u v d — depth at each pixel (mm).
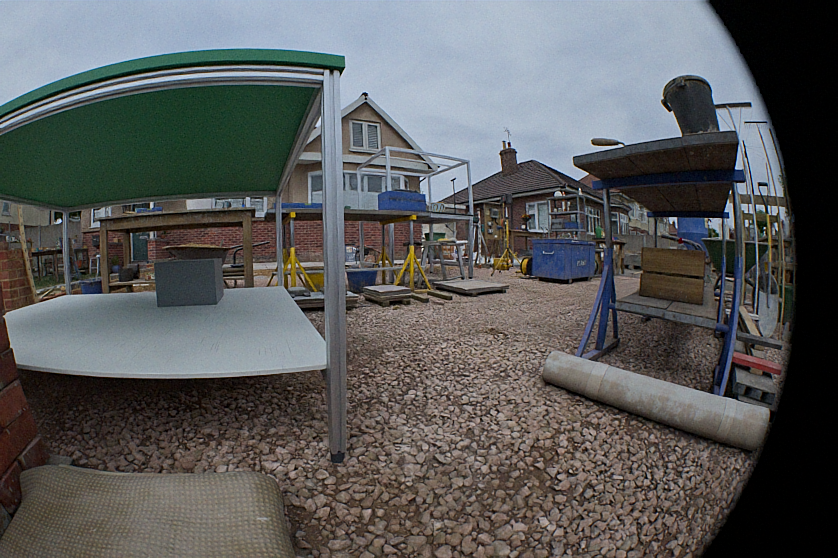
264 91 537
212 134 743
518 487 375
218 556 207
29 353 426
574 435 459
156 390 807
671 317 445
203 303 1134
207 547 218
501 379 853
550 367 715
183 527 239
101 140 604
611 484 265
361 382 942
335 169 489
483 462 474
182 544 210
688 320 374
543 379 746
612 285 823
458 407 726
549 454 426
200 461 508
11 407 253
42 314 811
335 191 494
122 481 293
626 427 396
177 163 961
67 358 454
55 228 6777
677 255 508
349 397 839
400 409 754
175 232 8075
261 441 609
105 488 260
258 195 1639
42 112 316
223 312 1001
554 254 2923
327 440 611
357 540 320
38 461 273
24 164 541
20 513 117
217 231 8436
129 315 908
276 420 707
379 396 840
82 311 927
